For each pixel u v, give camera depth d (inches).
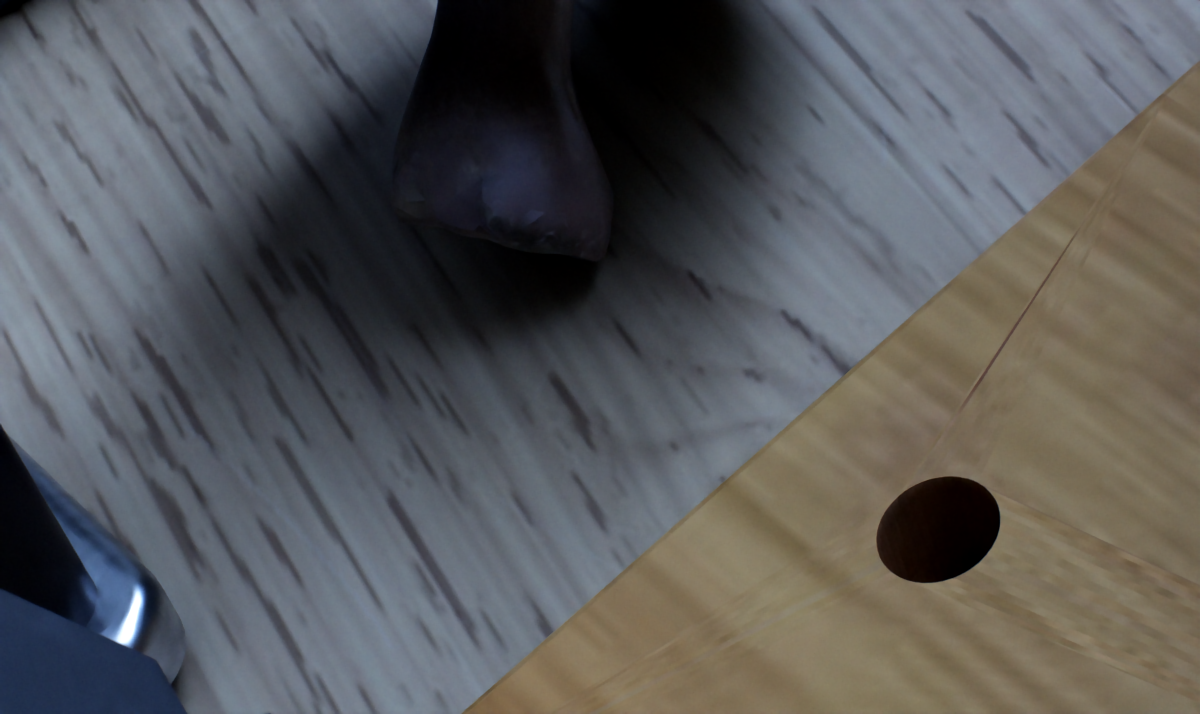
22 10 13.50
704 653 9.54
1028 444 9.65
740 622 9.57
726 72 12.01
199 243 12.29
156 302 12.16
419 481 11.22
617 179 11.84
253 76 12.80
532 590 10.77
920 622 9.37
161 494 11.54
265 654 10.94
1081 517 9.43
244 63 12.86
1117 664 9.08
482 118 11.14
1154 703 8.96
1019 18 11.73
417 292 11.79
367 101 12.51
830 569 9.59
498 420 11.28
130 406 11.86
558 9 11.41
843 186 11.48
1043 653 9.18
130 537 11.46
